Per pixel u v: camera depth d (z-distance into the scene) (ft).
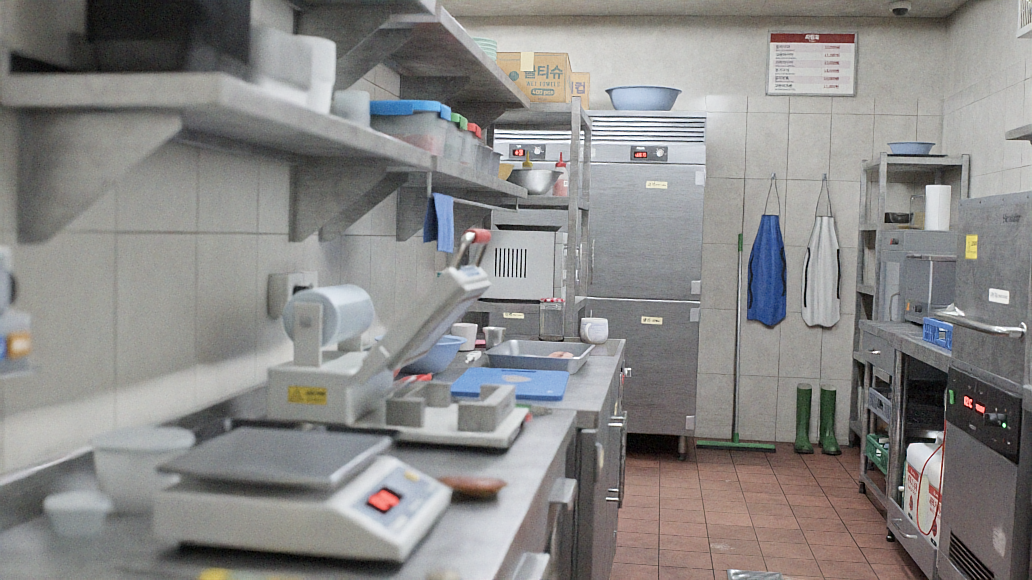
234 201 5.816
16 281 3.496
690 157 17.197
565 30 19.979
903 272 15.682
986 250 9.240
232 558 3.498
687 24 19.605
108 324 4.513
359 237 8.267
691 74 19.639
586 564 6.846
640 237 17.377
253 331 6.163
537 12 19.703
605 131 17.434
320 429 5.125
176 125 3.778
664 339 17.395
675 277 17.316
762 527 13.693
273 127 5.009
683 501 14.976
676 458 17.939
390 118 7.757
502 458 5.229
